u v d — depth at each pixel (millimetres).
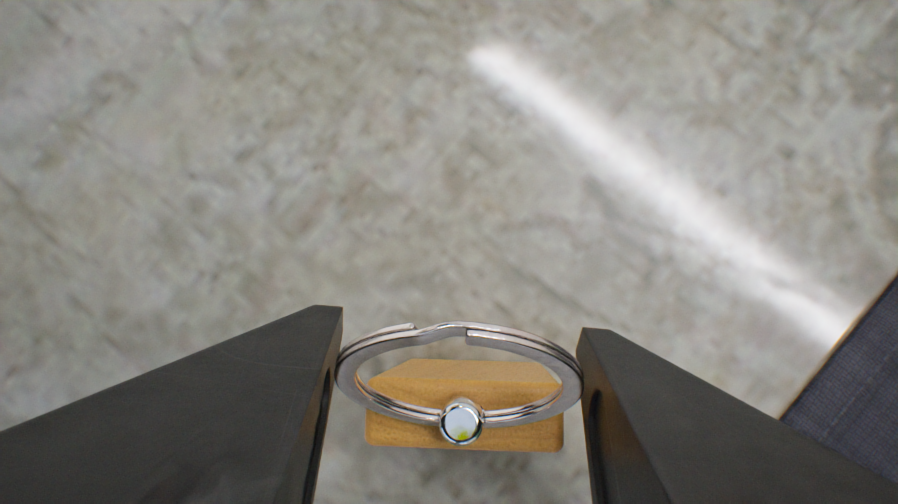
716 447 74
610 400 86
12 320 160
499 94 157
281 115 160
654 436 75
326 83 160
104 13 164
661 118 154
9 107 164
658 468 69
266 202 159
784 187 152
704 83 154
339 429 154
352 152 158
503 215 155
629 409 80
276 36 161
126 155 161
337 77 160
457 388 103
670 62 155
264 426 69
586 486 150
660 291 152
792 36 154
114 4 164
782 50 154
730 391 149
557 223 154
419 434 103
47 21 165
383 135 158
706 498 65
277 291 157
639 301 152
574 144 155
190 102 161
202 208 159
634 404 81
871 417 145
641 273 152
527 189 155
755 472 70
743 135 153
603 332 102
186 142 161
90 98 163
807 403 146
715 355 150
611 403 85
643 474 72
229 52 162
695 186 153
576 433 151
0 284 161
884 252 150
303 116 159
